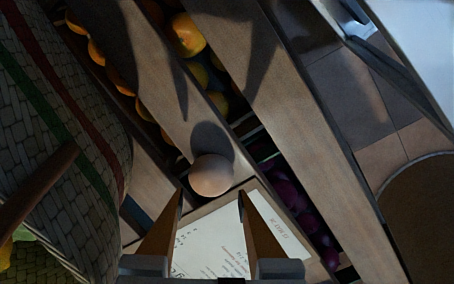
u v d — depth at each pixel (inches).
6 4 8.77
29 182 6.29
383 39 42.38
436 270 35.50
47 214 6.91
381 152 50.40
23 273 11.77
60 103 9.34
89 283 7.12
